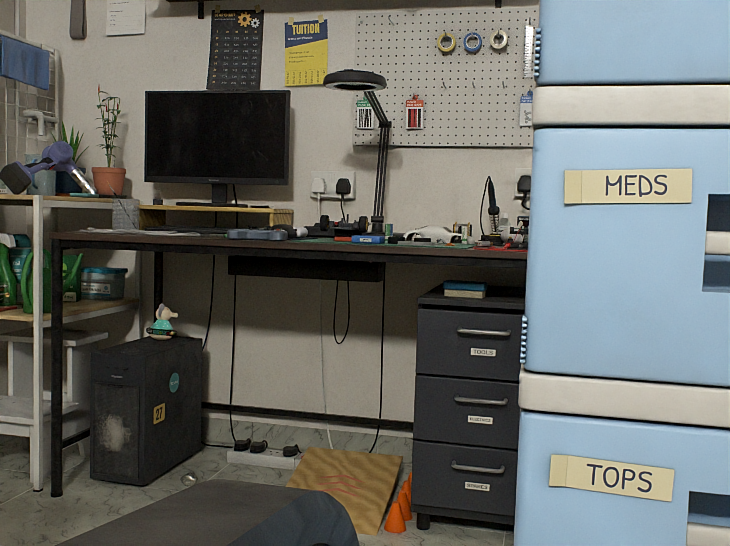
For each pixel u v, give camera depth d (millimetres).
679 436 545
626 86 539
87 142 2686
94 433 2189
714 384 538
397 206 2435
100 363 2174
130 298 2593
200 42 2559
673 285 539
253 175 2403
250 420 2605
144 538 197
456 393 1872
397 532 1924
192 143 2441
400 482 2293
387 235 2069
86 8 2653
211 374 2629
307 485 2133
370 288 2474
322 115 2474
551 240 557
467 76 2334
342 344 2509
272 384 2577
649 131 537
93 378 2184
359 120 2411
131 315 2688
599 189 545
